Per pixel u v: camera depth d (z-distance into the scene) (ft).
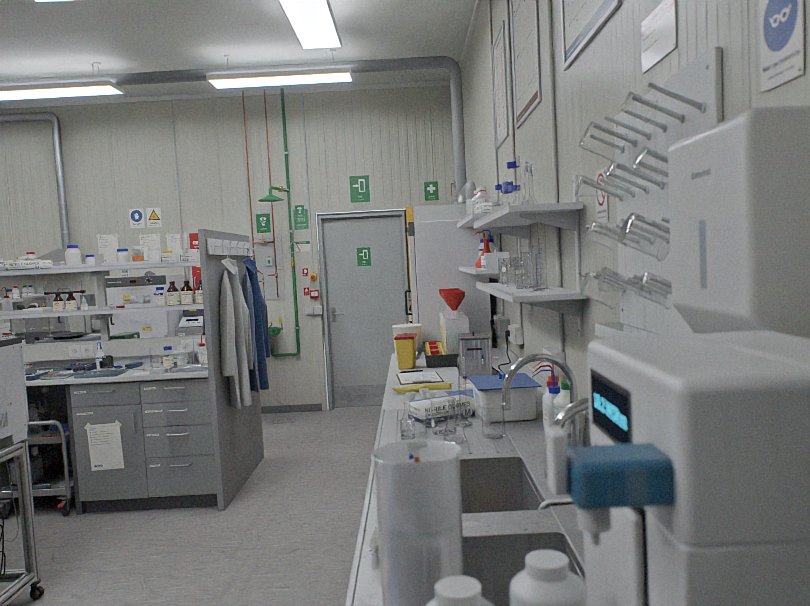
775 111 3.005
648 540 2.278
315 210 23.087
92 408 14.190
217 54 18.747
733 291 3.206
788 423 1.949
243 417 16.195
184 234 23.151
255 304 16.774
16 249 23.201
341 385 23.687
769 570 1.979
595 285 7.173
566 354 8.709
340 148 22.944
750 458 1.956
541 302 7.798
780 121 3.003
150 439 14.232
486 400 8.456
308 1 13.373
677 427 1.982
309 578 10.972
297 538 12.610
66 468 14.319
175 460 14.262
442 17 16.789
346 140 22.925
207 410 14.188
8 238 23.176
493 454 7.168
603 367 2.709
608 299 6.727
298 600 10.269
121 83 18.864
